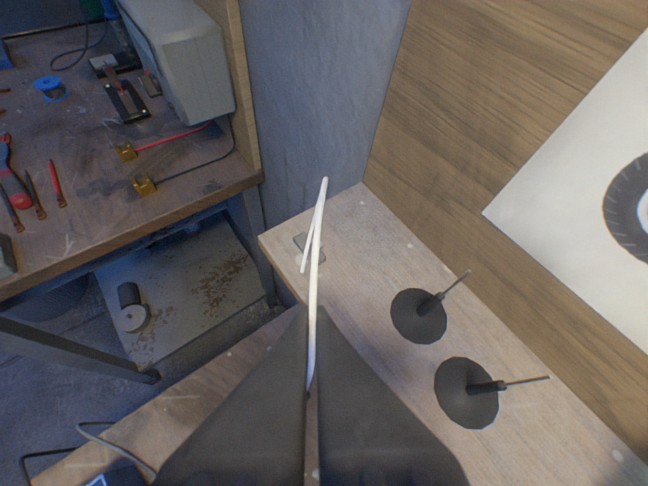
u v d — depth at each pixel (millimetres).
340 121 333
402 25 216
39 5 932
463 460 191
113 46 841
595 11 120
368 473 56
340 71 294
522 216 187
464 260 247
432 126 210
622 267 155
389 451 62
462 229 233
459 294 254
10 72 742
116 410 1110
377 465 59
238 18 397
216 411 73
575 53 131
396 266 264
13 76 735
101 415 1098
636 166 132
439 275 262
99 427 1078
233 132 622
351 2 243
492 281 233
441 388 212
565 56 134
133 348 1046
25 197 524
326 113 349
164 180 586
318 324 121
